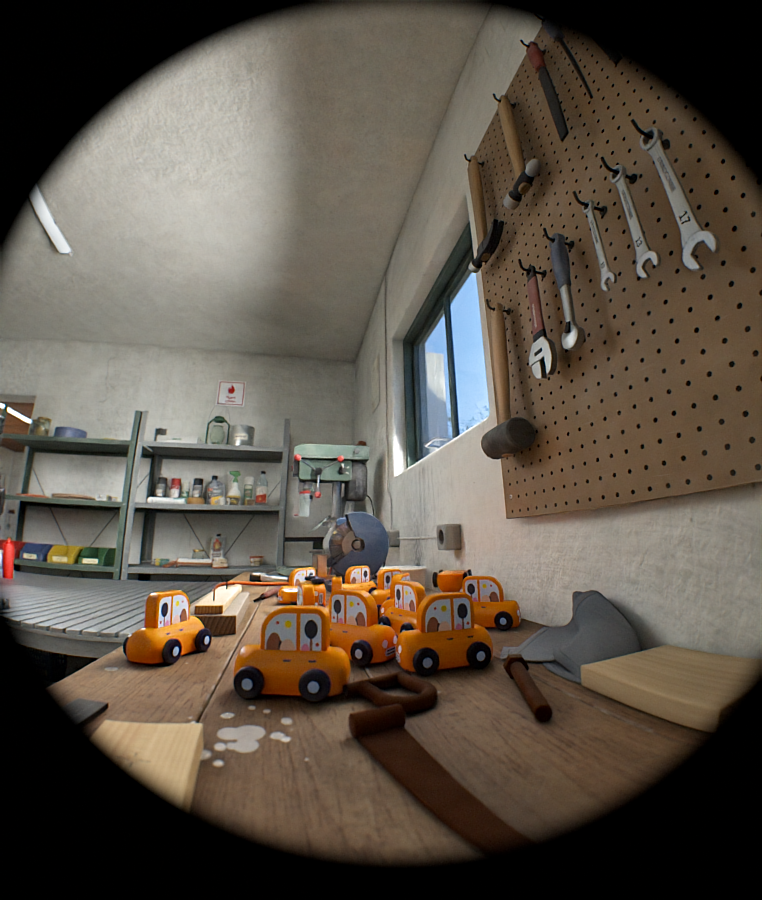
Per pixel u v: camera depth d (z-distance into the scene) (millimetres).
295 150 1356
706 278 356
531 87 668
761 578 306
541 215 648
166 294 2164
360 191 1561
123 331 2518
